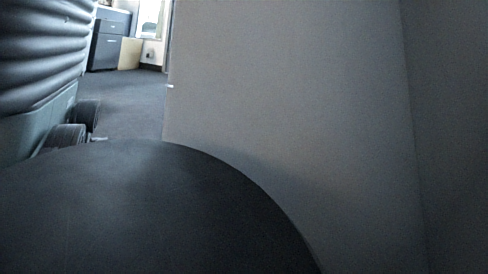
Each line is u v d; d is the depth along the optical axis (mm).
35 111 397
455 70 169
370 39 268
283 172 279
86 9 660
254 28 337
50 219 141
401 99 243
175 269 117
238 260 125
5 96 331
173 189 180
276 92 303
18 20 343
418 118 224
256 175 292
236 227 148
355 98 262
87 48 2368
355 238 235
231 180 199
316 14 302
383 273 221
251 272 119
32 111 394
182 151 243
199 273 116
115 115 1283
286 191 273
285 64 306
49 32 411
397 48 254
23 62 367
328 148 263
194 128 346
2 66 331
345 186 249
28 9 363
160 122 1239
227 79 339
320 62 287
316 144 269
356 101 261
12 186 166
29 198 156
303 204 262
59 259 117
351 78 268
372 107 253
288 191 272
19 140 371
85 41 686
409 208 222
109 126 1121
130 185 180
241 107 320
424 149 213
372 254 227
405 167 230
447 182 180
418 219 218
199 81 360
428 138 206
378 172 239
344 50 278
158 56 3221
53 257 117
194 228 144
